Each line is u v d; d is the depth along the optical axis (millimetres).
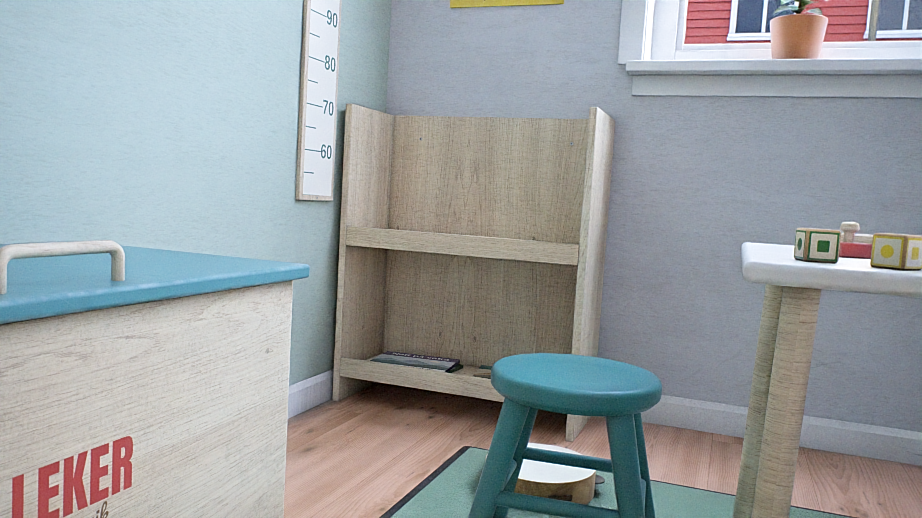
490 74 1891
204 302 777
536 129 1828
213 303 791
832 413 1655
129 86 1165
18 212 1004
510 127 1851
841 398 1647
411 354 1945
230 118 1400
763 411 1130
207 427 799
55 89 1041
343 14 1751
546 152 1823
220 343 808
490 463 960
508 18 1866
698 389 1754
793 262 735
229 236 1426
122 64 1148
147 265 821
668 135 1746
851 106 1608
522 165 1846
